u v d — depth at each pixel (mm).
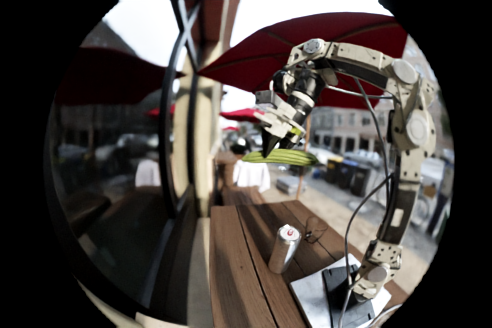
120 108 1172
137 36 611
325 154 5823
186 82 1256
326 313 88
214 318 109
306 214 534
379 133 133
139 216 1108
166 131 655
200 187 1643
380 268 63
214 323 96
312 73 181
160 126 620
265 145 252
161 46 1123
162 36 911
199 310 449
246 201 1342
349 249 276
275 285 207
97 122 716
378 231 120
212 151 1921
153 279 285
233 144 3089
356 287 86
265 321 109
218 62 939
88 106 458
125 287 246
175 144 1425
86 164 586
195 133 1461
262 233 413
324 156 5613
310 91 198
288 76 227
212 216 493
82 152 502
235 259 292
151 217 1172
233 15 1021
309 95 207
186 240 949
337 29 322
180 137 1422
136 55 996
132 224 930
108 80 659
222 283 208
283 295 175
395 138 79
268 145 242
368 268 87
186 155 1496
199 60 1140
